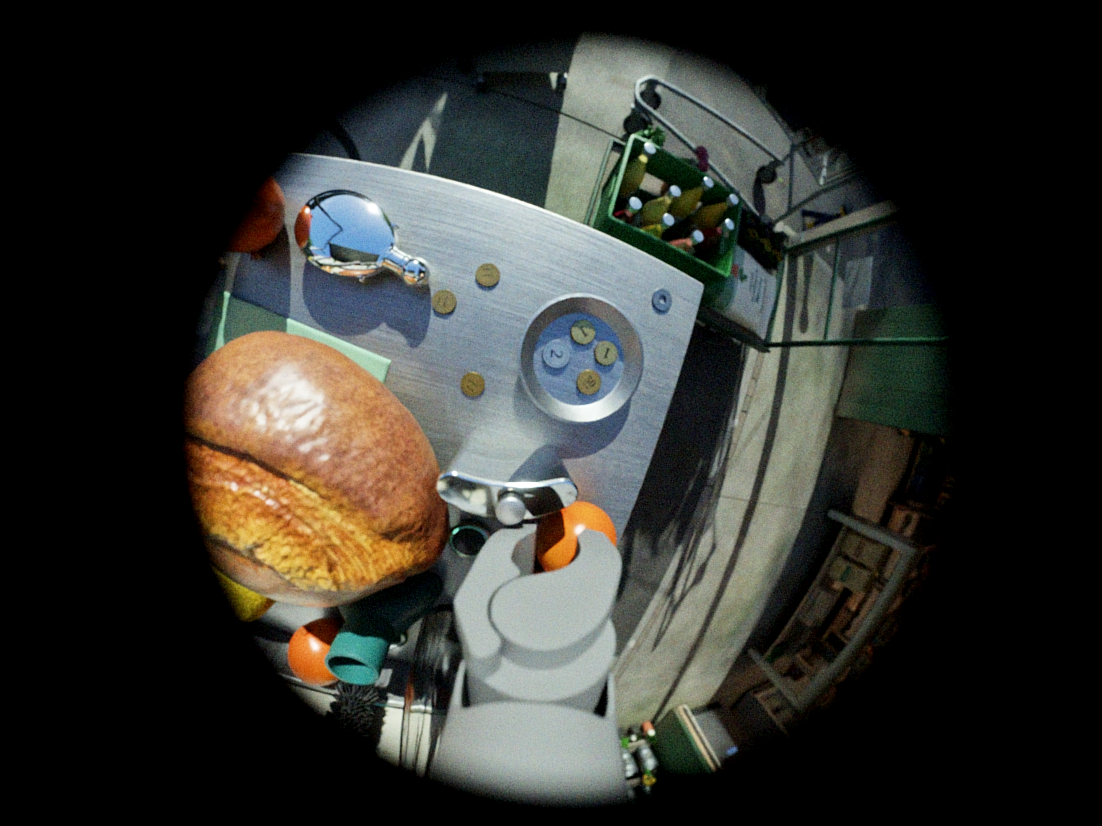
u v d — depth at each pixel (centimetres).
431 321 21.3
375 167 16.9
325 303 18.5
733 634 190.8
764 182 113.6
